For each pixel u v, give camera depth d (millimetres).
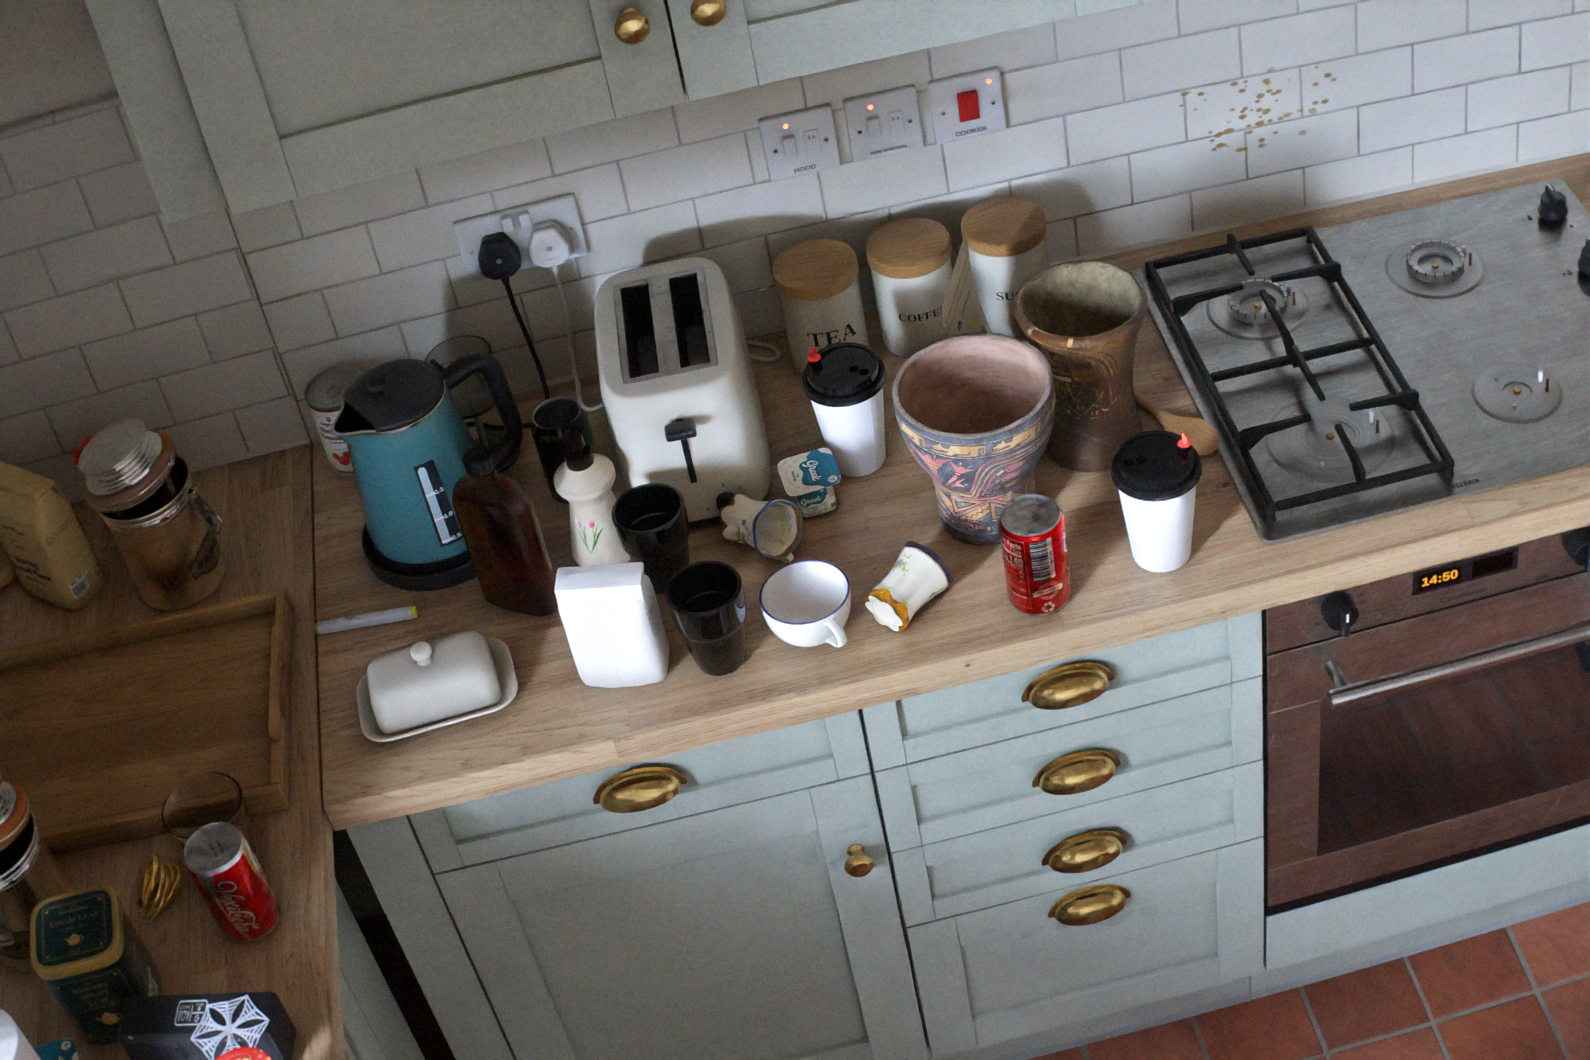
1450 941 3061
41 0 2334
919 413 2453
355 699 2442
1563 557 2487
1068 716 2504
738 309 2777
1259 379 2595
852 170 2675
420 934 2550
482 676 2372
